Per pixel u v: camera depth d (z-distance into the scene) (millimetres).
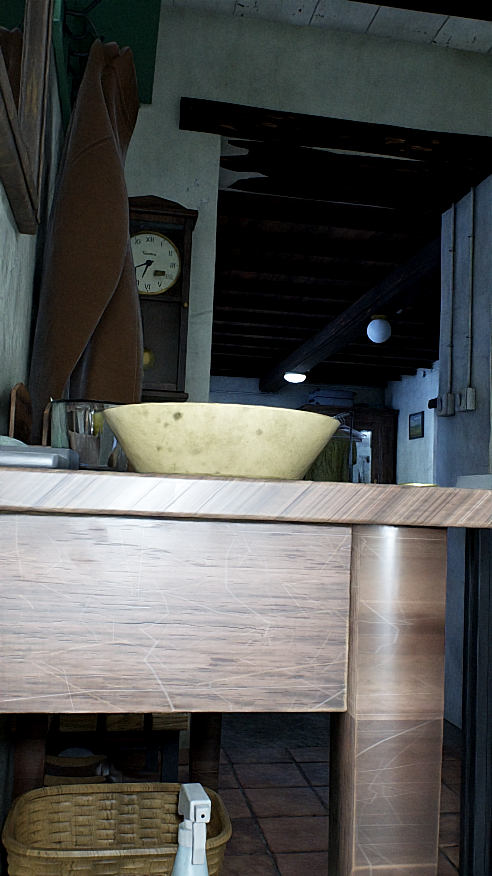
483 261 2846
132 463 489
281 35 2695
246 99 2656
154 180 2583
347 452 6781
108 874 972
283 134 2651
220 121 2607
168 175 2592
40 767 1184
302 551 453
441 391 3158
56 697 424
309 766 2354
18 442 734
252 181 2987
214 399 9915
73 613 428
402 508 424
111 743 2061
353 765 437
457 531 2946
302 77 2698
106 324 1346
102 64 1419
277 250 4883
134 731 1383
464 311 2984
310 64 2707
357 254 4946
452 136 2762
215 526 445
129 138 1466
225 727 2723
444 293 3184
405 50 2773
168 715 1332
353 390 10247
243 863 1703
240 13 2657
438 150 2748
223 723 2772
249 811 1994
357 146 2706
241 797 2083
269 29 2689
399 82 2759
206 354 2573
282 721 2829
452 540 2985
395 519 422
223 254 5253
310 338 7428
